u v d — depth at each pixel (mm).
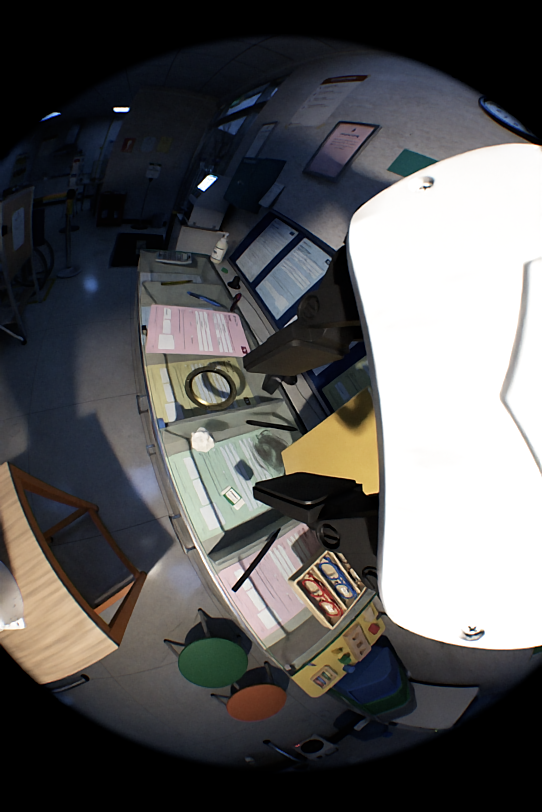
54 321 1030
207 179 827
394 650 539
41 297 1009
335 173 467
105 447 932
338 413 262
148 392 508
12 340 734
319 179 529
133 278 1711
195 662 380
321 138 426
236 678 379
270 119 536
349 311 52
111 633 157
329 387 616
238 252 873
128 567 603
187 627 617
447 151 174
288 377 613
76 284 1291
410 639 481
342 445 252
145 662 369
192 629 620
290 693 472
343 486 76
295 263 680
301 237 661
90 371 1074
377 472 203
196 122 1171
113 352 1233
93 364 1107
